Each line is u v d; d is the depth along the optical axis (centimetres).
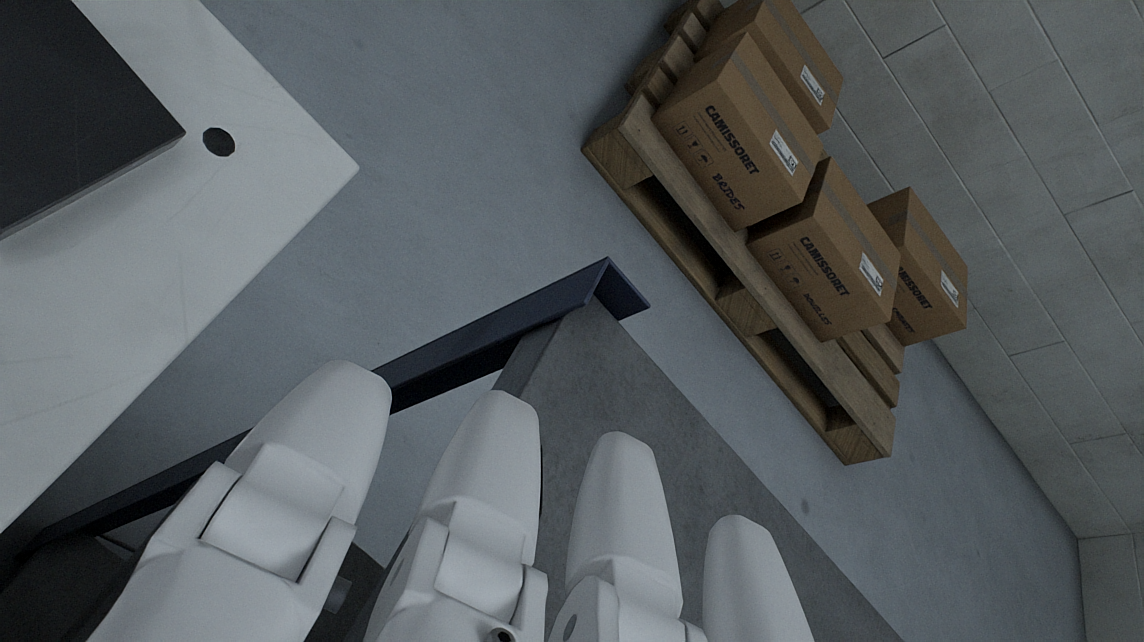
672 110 201.8
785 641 10.3
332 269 146.2
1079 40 239.0
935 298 250.0
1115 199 264.5
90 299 34.9
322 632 72.5
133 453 115.2
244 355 130.4
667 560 10.5
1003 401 330.5
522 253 180.4
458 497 9.4
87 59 36.5
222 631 6.2
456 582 8.3
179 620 6.1
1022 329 306.4
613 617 9.0
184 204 39.0
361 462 9.0
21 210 32.8
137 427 116.6
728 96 194.4
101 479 111.6
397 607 7.7
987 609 282.4
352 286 147.9
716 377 216.1
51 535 97.4
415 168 166.9
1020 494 335.9
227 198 40.6
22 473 31.5
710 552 12.3
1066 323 298.7
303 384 9.8
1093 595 343.3
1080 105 250.1
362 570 76.8
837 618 52.6
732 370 222.2
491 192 179.8
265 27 152.7
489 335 48.0
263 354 132.5
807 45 237.3
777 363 234.9
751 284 214.8
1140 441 320.6
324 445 8.7
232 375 128.1
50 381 33.0
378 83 167.3
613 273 45.2
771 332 242.4
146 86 37.9
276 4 156.1
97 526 98.3
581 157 205.8
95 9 39.1
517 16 205.9
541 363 41.7
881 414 241.7
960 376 329.8
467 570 8.5
